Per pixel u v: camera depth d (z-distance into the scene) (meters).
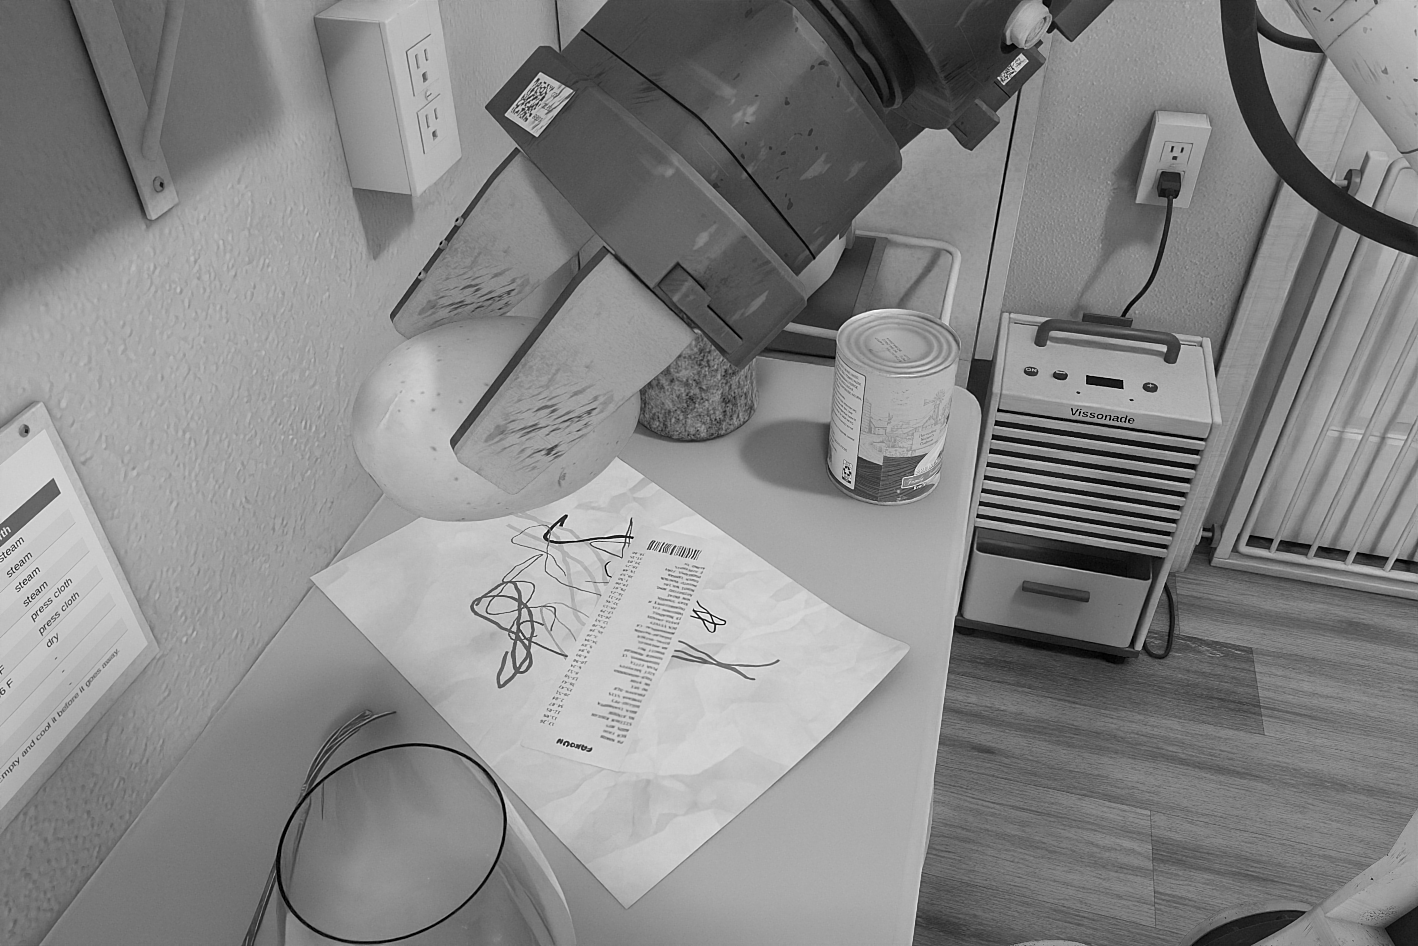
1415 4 0.238
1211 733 1.708
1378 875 0.725
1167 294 1.683
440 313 0.314
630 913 0.508
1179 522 1.600
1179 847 1.558
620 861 0.527
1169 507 1.606
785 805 0.551
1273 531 2.014
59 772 0.584
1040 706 1.750
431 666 0.621
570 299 0.253
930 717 0.593
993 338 1.134
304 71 0.689
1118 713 1.738
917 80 0.268
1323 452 1.892
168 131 0.585
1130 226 1.634
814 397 0.817
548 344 0.255
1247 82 0.265
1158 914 1.481
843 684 0.605
